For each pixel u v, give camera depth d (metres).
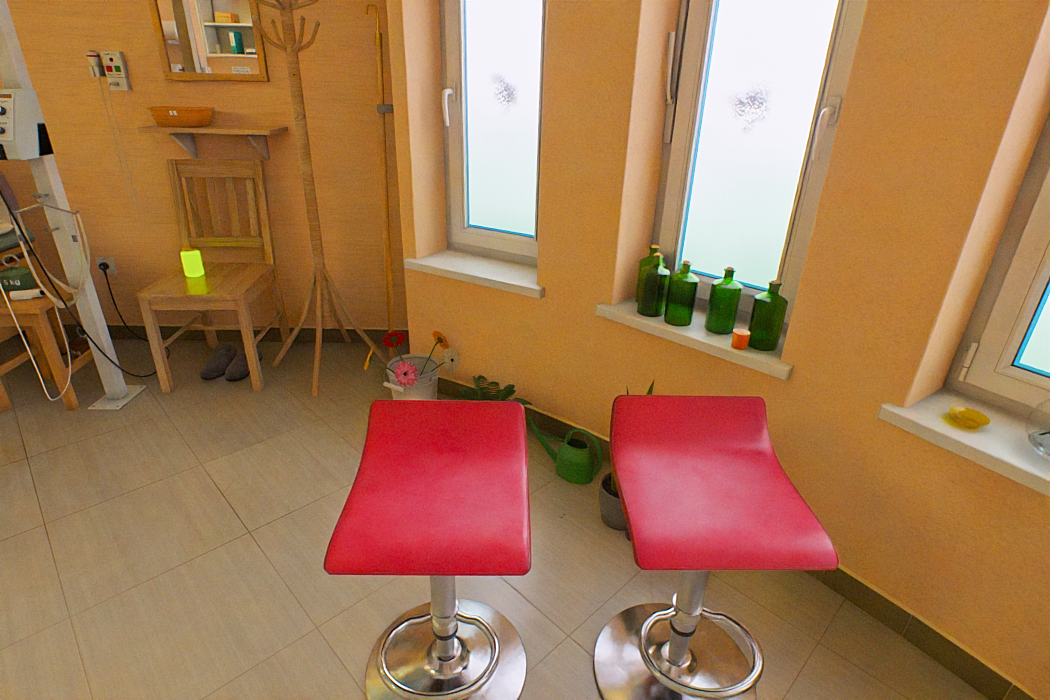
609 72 1.609
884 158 1.213
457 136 2.183
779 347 1.601
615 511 1.712
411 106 2.049
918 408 1.311
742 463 1.176
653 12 1.540
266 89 2.415
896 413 1.294
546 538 1.720
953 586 1.311
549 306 2.030
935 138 1.134
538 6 1.866
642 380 1.881
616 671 1.312
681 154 1.730
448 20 2.025
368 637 1.396
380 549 0.983
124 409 2.300
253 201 2.559
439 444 1.224
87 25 2.292
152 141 2.494
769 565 0.960
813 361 1.454
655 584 1.572
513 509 1.079
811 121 1.455
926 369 1.294
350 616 1.449
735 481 1.126
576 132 1.736
